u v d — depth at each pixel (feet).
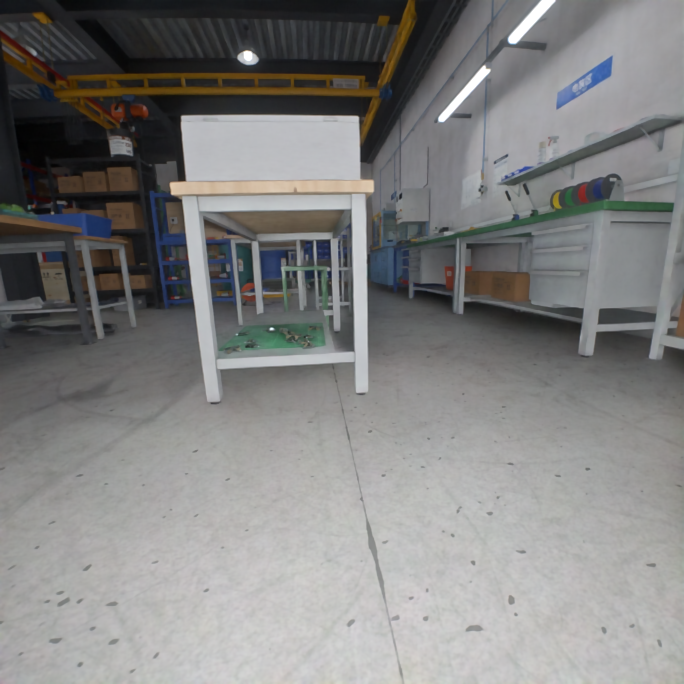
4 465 2.849
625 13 6.871
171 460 2.930
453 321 9.705
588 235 5.477
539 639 1.420
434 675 1.307
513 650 1.383
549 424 3.398
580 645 1.382
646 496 2.279
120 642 1.442
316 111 29.682
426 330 8.482
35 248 9.210
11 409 4.088
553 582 1.688
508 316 10.367
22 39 17.576
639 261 5.591
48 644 1.418
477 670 1.317
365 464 2.817
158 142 33.889
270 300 17.563
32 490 2.512
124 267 9.581
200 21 19.618
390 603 1.622
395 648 1.416
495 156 12.543
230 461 2.904
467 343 6.990
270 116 3.574
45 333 9.059
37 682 1.268
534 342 6.919
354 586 1.719
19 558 1.881
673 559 1.765
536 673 1.291
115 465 2.858
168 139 33.232
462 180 15.390
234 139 3.580
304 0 17.388
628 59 6.941
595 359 5.597
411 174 22.948
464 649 1.399
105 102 27.647
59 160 13.168
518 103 10.919
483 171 13.210
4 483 2.594
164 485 2.582
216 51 22.761
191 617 1.563
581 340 5.750
